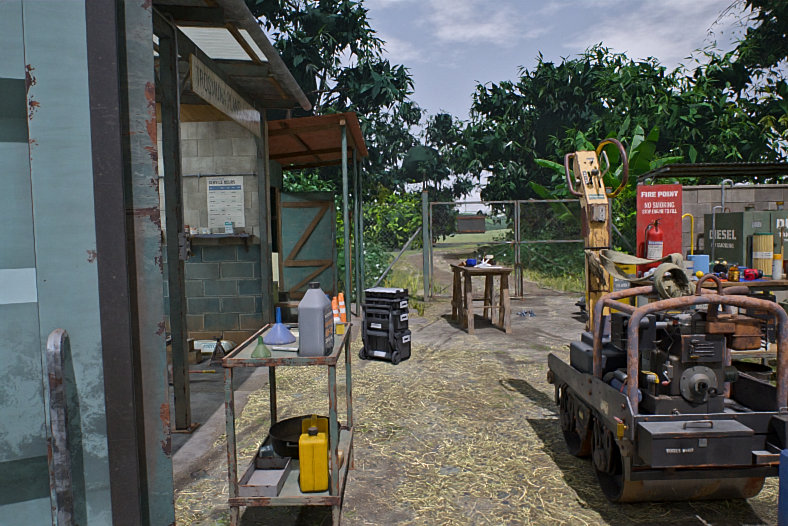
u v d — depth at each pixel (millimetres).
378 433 3530
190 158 6151
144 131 658
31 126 565
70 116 580
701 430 2127
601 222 3314
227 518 2506
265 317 6147
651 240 5754
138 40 651
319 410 4010
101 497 608
